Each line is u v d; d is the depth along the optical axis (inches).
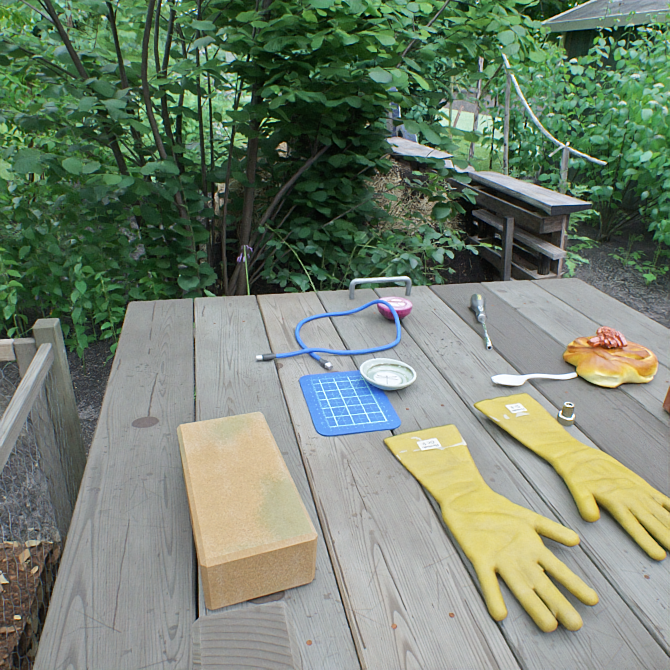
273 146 123.13
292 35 100.51
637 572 23.85
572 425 33.80
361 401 35.32
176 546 24.34
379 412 34.25
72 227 109.64
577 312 50.11
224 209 116.40
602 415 34.91
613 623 21.61
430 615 21.66
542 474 29.53
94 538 24.61
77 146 107.08
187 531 25.14
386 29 98.90
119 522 25.50
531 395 36.82
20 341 45.66
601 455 29.75
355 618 21.46
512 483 28.84
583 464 28.97
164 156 107.59
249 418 28.61
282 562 21.50
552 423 32.92
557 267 127.86
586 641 20.88
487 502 26.31
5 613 39.86
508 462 30.40
